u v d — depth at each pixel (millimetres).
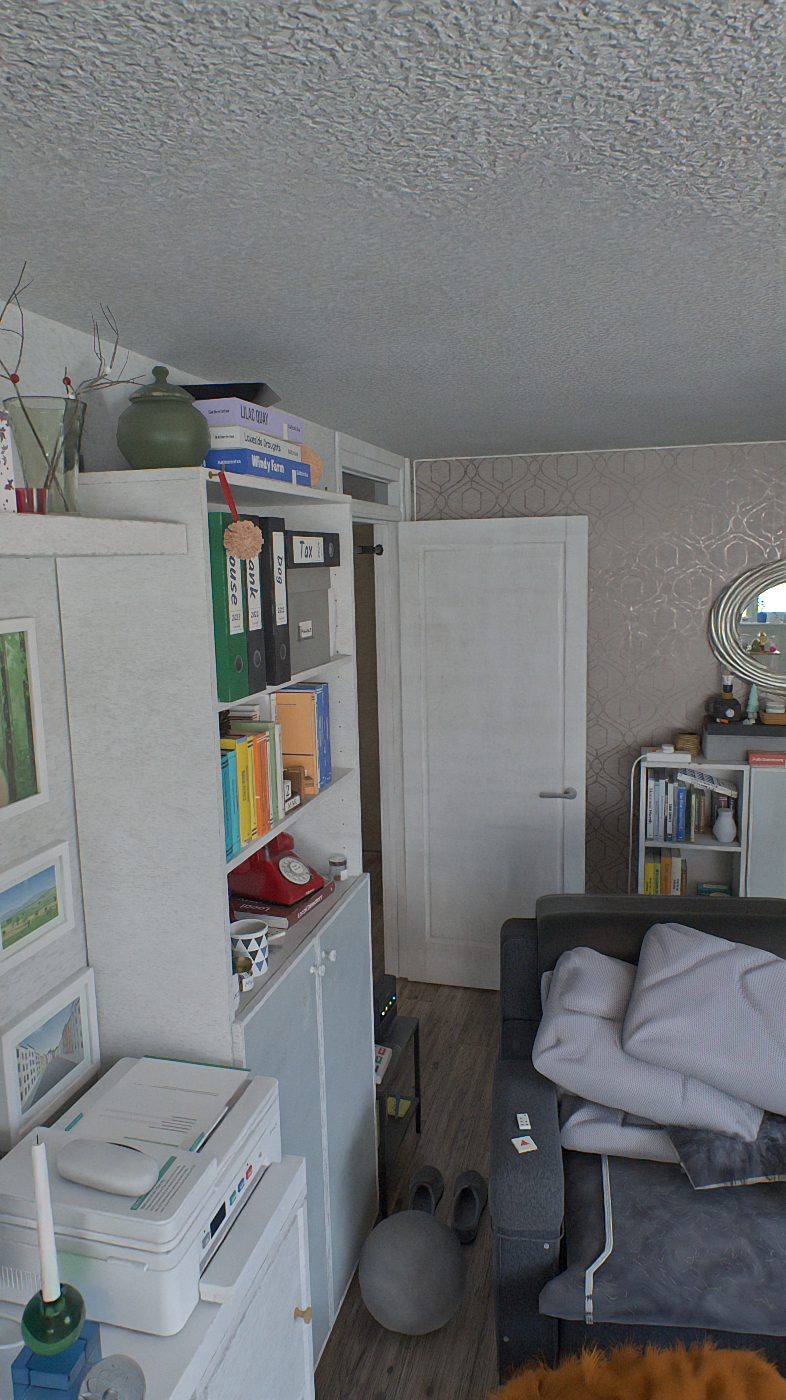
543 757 3709
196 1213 1281
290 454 1913
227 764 1617
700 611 3659
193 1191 1276
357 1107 2310
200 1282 1285
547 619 3617
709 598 3642
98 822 1619
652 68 784
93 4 676
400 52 750
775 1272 1817
